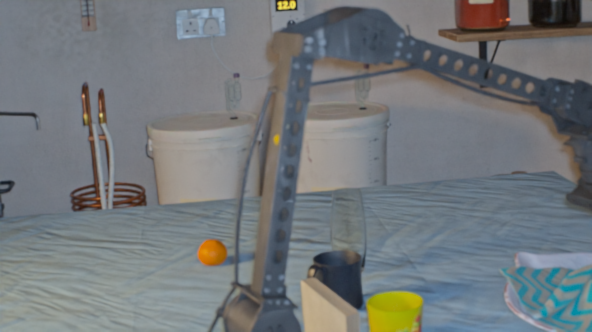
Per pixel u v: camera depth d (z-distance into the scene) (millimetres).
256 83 3055
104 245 2142
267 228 1213
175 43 2994
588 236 2007
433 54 1274
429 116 3153
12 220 2385
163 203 2688
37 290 1871
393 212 2275
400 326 1345
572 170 3262
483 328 1575
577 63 3181
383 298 1413
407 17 3072
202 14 2939
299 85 1222
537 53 3155
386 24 1205
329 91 3091
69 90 2981
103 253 2085
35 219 2383
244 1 2994
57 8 2921
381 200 2384
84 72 2976
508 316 1617
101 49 2967
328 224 2210
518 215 2190
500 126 3192
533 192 2373
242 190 1238
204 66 3021
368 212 2287
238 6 2994
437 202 2337
